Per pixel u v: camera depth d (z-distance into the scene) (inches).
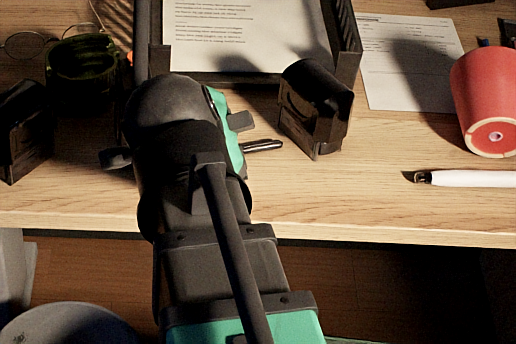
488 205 43.34
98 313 61.92
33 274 75.50
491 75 43.55
